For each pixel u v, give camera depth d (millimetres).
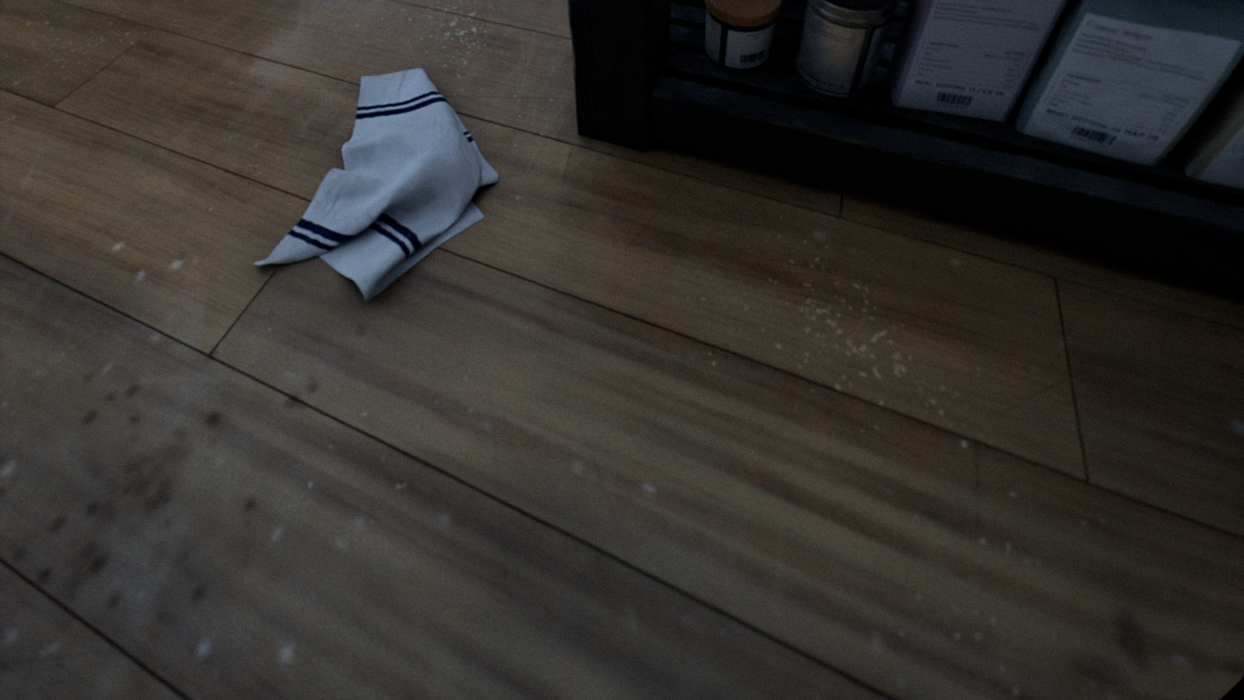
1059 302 625
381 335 650
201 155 850
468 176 758
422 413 592
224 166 833
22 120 926
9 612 506
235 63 986
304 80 946
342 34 1020
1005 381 576
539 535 517
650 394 590
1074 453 533
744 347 615
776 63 762
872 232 695
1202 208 582
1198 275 603
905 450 542
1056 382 573
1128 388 566
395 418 590
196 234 757
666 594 485
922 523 505
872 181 690
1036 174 620
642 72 720
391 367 625
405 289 686
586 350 624
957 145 652
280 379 624
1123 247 617
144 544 533
